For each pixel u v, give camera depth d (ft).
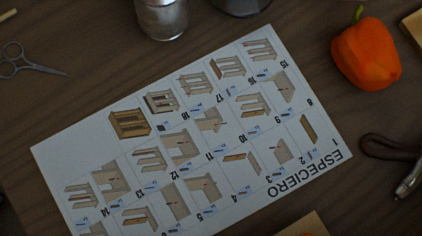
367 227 2.527
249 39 2.756
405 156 2.568
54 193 2.579
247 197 2.567
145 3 2.418
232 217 2.545
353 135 2.634
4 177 2.601
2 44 2.769
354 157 2.608
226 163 2.606
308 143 2.625
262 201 2.561
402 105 2.668
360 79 2.530
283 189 2.574
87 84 2.710
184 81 2.706
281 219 2.542
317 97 2.682
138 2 2.436
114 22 2.789
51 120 2.668
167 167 2.605
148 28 2.624
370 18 2.535
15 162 2.619
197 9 2.800
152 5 2.415
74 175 2.599
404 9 2.794
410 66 2.717
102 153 2.624
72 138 2.643
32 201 2.572
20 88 2.710
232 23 2.780
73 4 2.817
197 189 2.578
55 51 2.755
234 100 2.680
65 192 2.580
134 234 2.530
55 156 2.622
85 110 2.678
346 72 2.609
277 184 2.580
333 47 2.645
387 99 2.676
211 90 2.693
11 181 2.596
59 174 2.601
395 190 2.523
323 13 2.790
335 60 2.653
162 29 2.601
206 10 2.799
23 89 2.708
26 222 2.548
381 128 2.641
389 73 2.502
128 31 2.775
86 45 2.760
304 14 2.789
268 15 2.789
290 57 2.731
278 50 2.740
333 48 2.644
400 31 2.764
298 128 2.643
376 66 2.484
